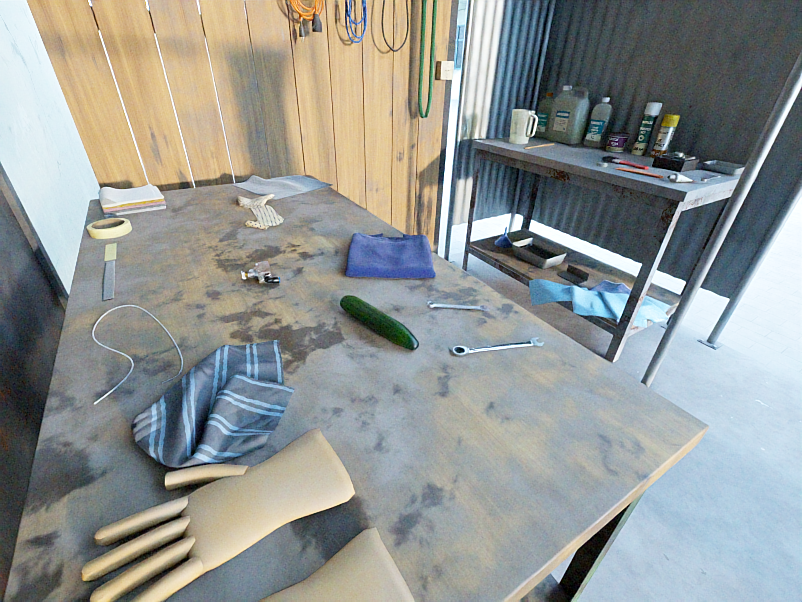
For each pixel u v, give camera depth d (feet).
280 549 1.282
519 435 1.702
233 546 1.234
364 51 6.002
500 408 1.833
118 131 4.892
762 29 5.207
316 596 1.122
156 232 3.566
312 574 1.186
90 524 1.335
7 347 2.902
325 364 2.069
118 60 4.590
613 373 2.064
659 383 5.776
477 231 10.981
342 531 1.336
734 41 5.482
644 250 7.307
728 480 4.430
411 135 7.112
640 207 7.148
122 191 4.195
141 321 2.364
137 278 2.820
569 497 1.462
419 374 2.021
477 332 2.351
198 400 1.750
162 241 3.395
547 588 2.901
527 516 1.396
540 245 8.088
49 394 1.840
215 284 2.773
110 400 1.817
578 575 2.722
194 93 5.122
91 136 4.778
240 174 5.881
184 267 2.985
